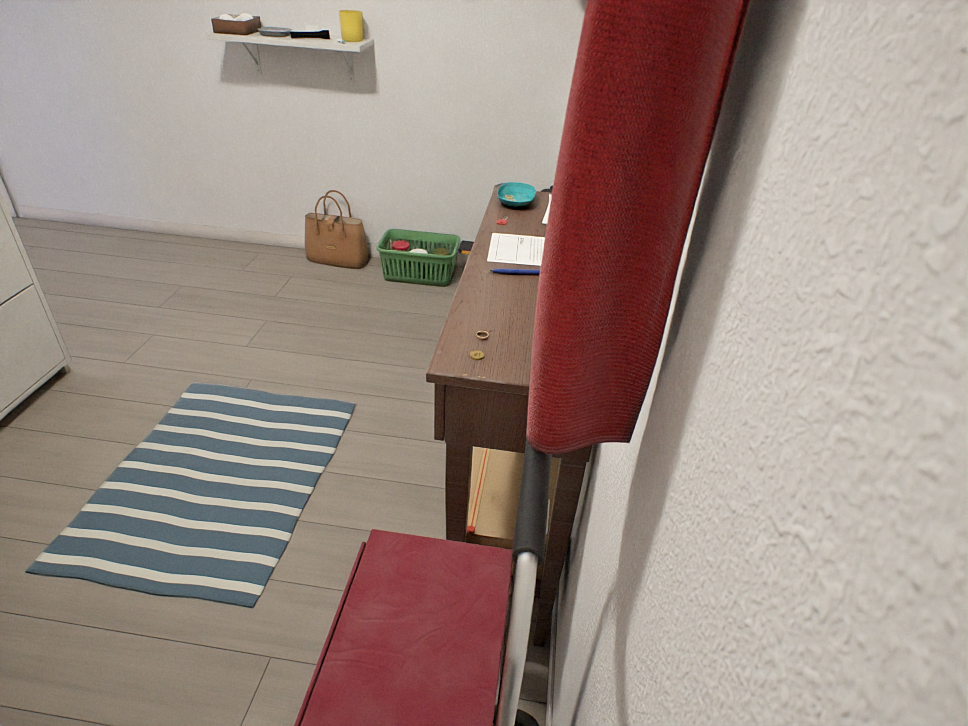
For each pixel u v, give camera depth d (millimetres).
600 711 713
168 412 2068
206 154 2898
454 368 1018
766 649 287
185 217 3107
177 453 1921
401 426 2080
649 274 531
